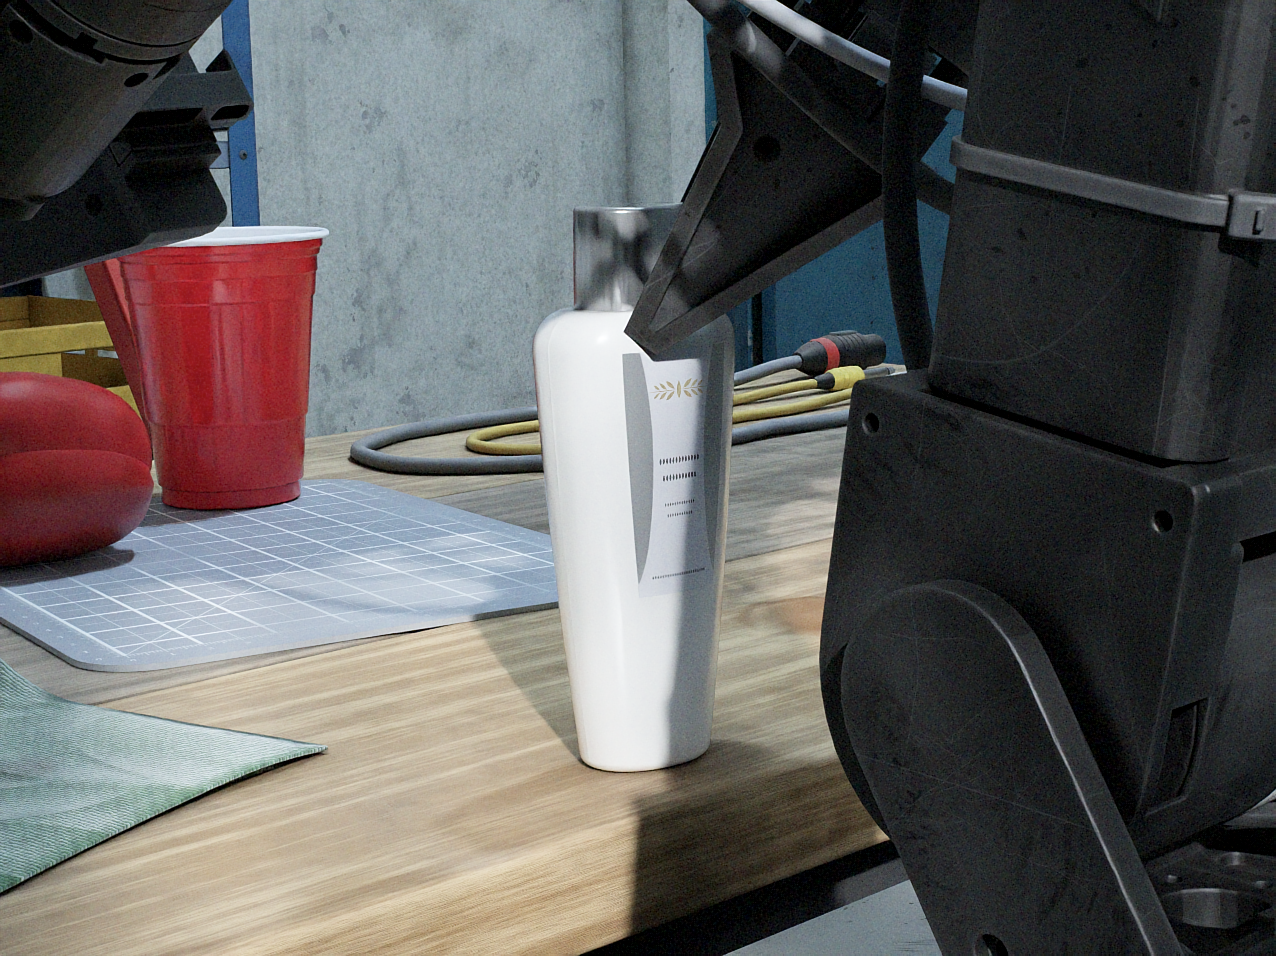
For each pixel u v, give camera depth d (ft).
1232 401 1.023
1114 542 1.023
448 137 10.862
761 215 1.804
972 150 1.067
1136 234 1.014
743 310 11.863
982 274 1.077
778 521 3.067
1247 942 1.048
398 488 3.413
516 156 11.169
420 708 2.157
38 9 1.663
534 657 2.345
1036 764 1.030
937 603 1.059
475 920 1.701
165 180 2.045
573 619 1.909
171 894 1.660
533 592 2.623
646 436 1.869
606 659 1.901
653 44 11.438
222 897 1.651
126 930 1.589
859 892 2.200
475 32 10.917
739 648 2.361
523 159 11.203
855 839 2.005
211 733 2.052
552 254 11.394
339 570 2.777
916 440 1.096
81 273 9.563
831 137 1.777
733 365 1.935
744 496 3.267
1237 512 1.017
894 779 1.092
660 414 1.873
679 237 1.800
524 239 11.256
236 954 1.553
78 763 1.969
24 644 2.462
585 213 1.874
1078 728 1.034
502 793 1.883
